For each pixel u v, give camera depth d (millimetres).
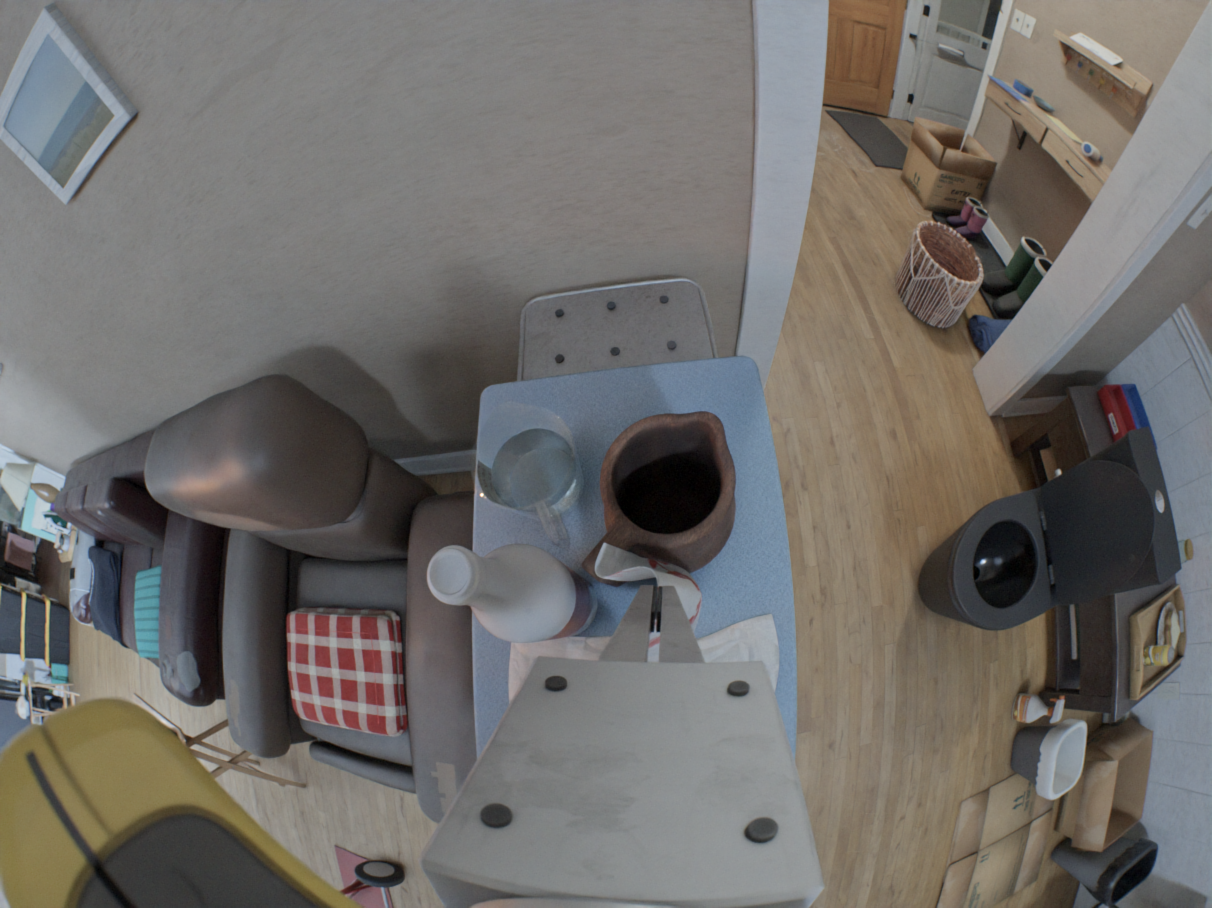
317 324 816
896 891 671
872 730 993
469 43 337
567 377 604
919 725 944
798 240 627
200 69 234
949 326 1373
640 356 624
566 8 301
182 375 892
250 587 938
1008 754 750
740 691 102
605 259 722
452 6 282
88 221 339
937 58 1301
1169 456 477
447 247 673
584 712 101
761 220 597
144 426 1137
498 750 86
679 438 388
